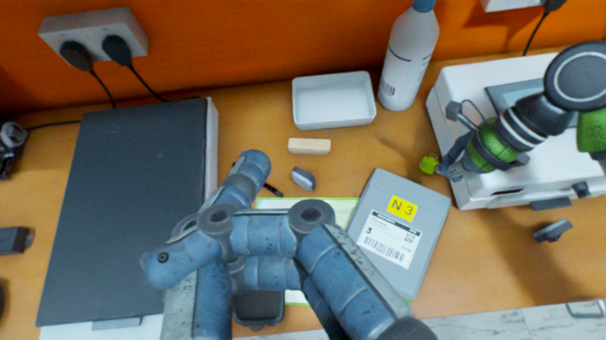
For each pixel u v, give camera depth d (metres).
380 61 0.809
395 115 0.749
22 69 0.724
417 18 0.547
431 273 0.601
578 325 1.319
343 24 0.696
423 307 0.579
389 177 0.659
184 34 0.681
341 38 0.731
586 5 0.710
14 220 0.709
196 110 0.686
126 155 0.653
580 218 0.622
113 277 0.553
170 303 0.105
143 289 0.541
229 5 0.630
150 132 0.672
